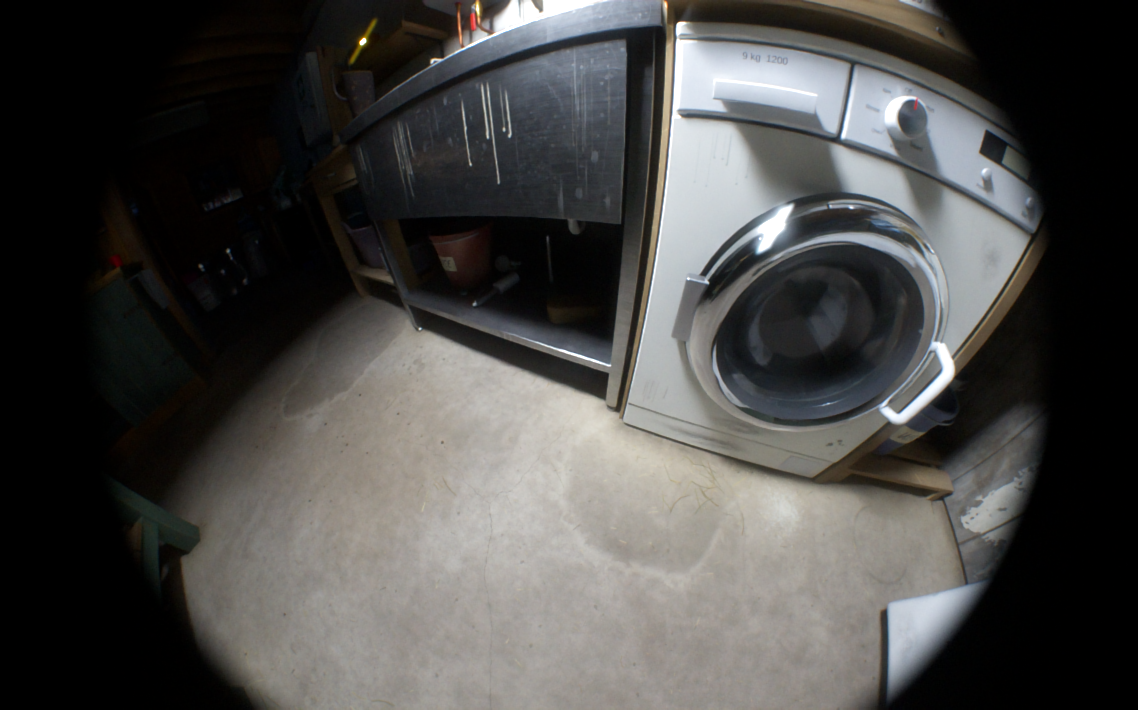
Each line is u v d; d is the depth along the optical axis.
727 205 0.285
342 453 0.589
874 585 0.218
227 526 0.303
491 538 0.456
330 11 0.684
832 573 0.284
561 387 0.821
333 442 0.614
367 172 0.598
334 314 1.294
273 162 2.115
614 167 0.340
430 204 0.559
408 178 0.539
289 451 0.557
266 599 0.217
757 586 0.320
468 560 0.413
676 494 0.521
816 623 0.218
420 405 0.759
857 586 0.237
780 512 0.434
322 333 1.125
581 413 0.735
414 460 0.601
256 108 1.512
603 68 0.256
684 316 0.383
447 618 0.311
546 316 0.809
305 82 0.917
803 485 0.470
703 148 0.259
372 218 0.725
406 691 0.179
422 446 0.638
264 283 2.157
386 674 0.195
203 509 0.299
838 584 0.260
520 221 1.183
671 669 0.232
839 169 0.186
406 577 0.363
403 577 0.362
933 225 0.138
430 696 0.183
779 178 0.232
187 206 1.353
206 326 1.349
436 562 0.401
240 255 2.151
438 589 0.355
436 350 0.988
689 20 0.196
